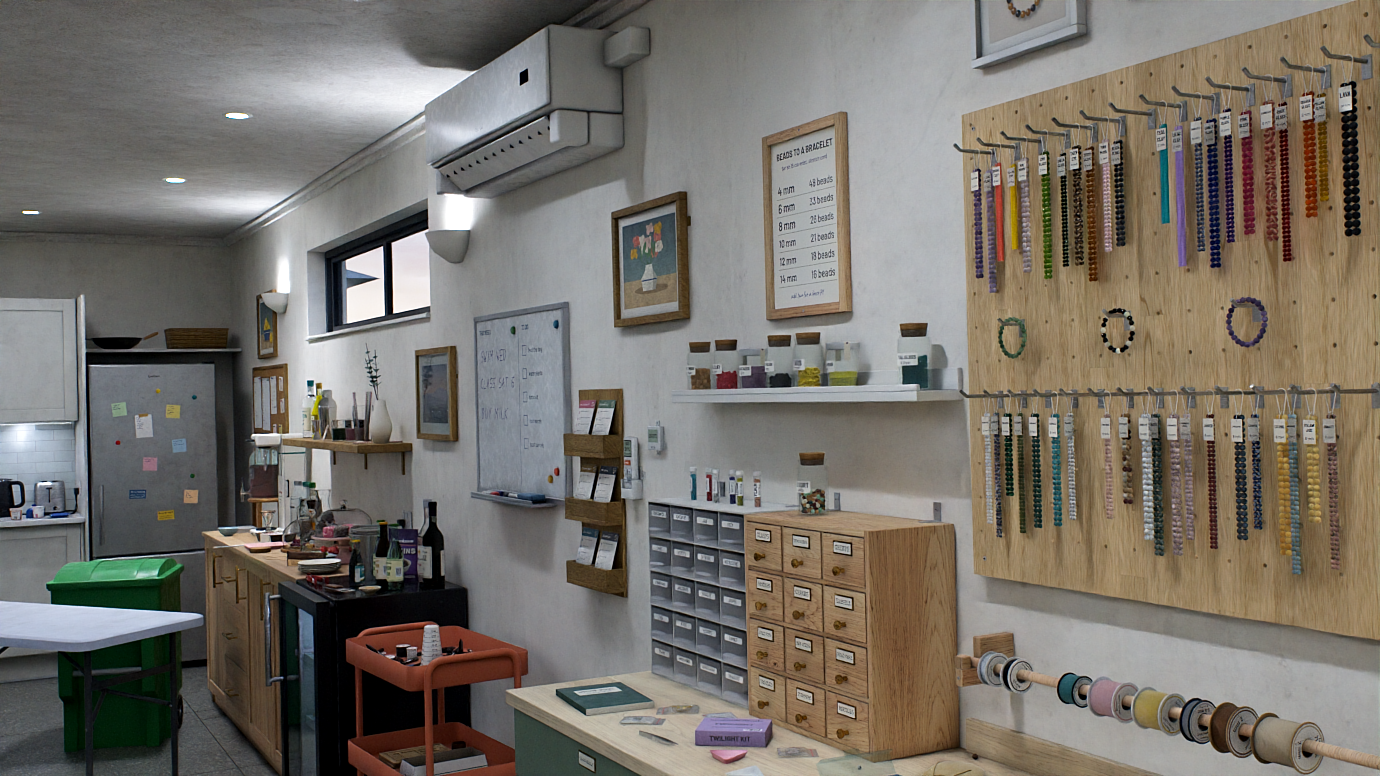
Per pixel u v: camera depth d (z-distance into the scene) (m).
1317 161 1.750
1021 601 2.288
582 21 3.747
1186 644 1.982
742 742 2.465
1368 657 1.726
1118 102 2.046
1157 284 1.986
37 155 5.673
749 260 3.051
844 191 2.699
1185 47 1.966
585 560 3.780
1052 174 2.171
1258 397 1.822
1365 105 1.690
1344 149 1.669
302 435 6.798
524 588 4.294
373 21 3.776
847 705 2.400
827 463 2.790
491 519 4.549
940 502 2.472
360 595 4.613
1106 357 2.076
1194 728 1.842
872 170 2.639
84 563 6.224
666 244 3.380
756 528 2.664
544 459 4.093
